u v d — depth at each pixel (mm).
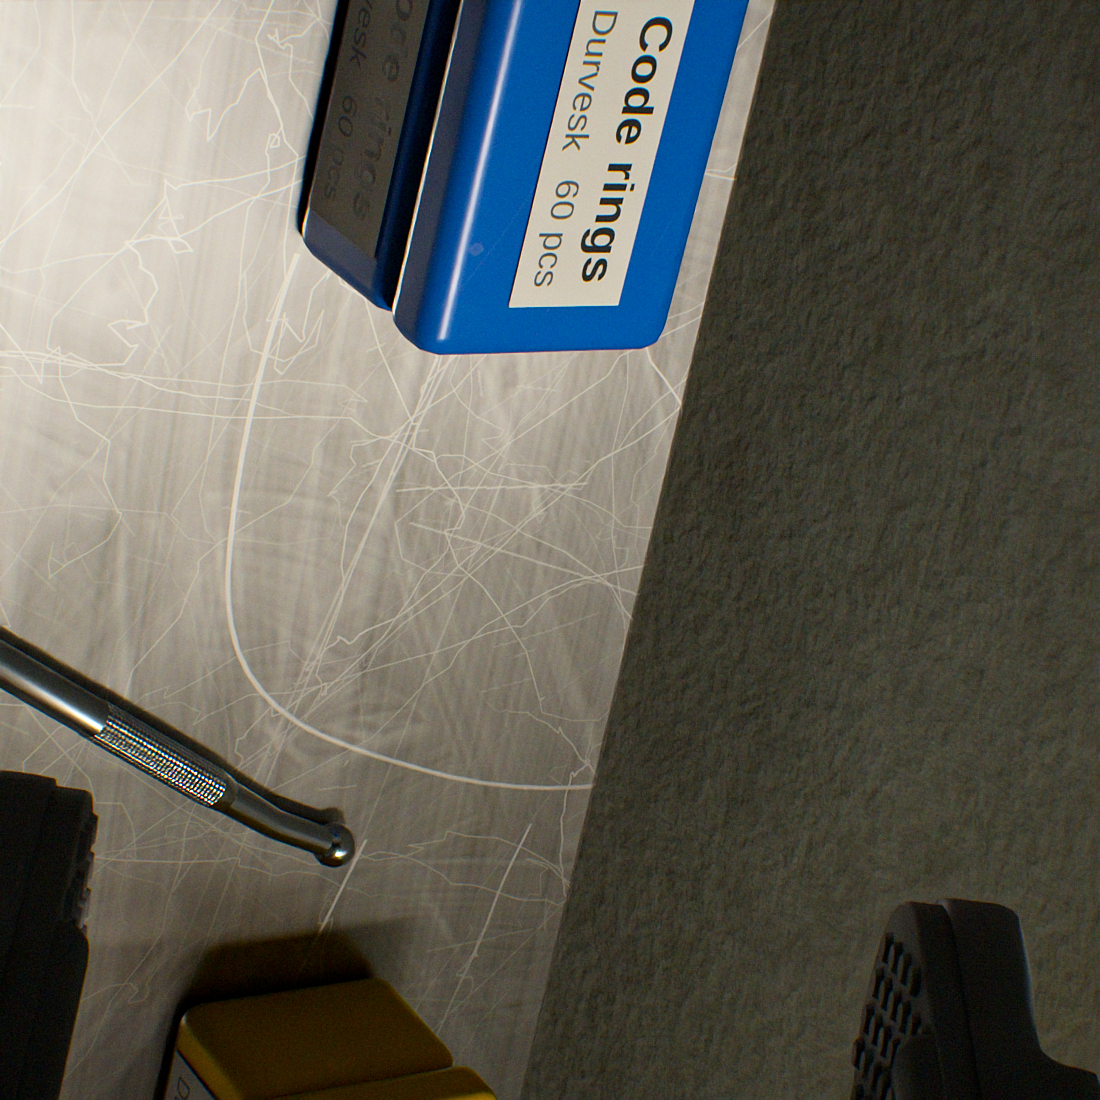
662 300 437
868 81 501
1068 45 462
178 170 429
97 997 495
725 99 479
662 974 573
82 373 436
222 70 425
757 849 545
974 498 490
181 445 452
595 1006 592
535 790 530
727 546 544
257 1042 499
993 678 490
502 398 483
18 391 432
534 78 405
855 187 506
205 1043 499
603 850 585
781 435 528
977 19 478
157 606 464
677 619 558
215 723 482
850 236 508
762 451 533
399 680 499
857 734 519
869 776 518
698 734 556
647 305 436
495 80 402
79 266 427
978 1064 254
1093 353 465
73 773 470
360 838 512
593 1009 593
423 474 481
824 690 525
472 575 497
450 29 411
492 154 407
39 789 266
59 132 415
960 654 496
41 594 451
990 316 483
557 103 409
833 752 525
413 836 518
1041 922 486
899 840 513
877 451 508
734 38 422
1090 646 471
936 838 505
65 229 423
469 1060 554
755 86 482
